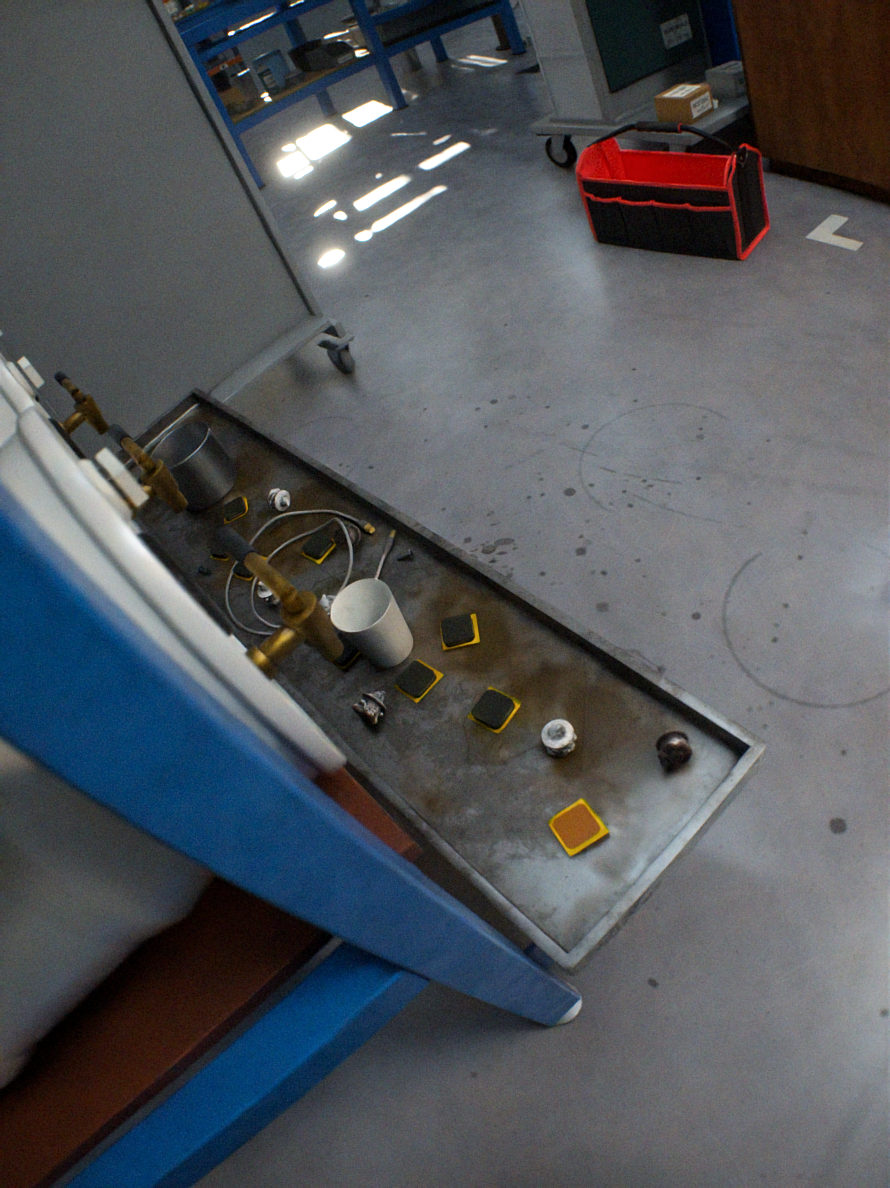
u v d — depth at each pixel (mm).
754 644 999
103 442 1448
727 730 648
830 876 780
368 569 955
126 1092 391
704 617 1051
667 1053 719
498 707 762
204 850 259
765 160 1899
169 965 445
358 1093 785
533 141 2475
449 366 1639
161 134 1192
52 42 954
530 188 2170
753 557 1085
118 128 1128
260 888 291
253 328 1560
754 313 1441
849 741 870
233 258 1443
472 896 910
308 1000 426
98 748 208
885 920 724
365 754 787
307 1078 416
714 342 1418
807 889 781
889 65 1265
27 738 189
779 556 1071
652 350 1458
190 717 228
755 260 1565
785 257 1542
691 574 1103
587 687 754
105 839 307
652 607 1090
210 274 1428
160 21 1048
